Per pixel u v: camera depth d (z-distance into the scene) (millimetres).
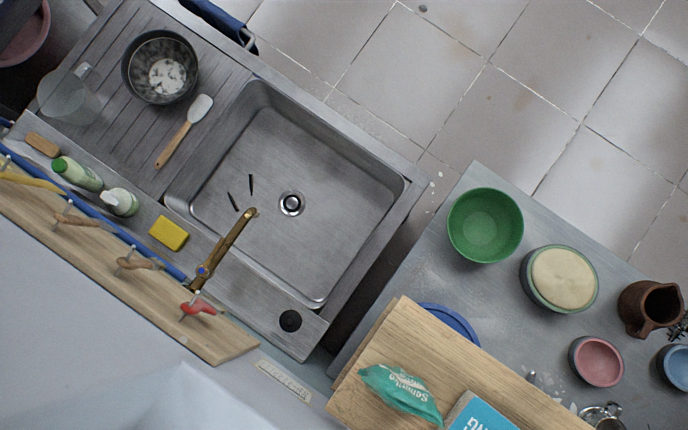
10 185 1346
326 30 3007
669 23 3005
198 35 2123
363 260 2036
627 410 2044
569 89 2974
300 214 2293
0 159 1591
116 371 773
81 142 2087
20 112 2766
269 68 2102
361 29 3007
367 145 2074
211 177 2308
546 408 1316
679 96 2969
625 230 2906
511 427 1230
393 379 1169
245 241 2284
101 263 1211
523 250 2098
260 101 2276
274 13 3017
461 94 2973
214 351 1141
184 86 2089
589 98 2969
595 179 2930
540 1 3019
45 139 2047
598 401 2047
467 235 2099
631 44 2995
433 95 2973
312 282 2269
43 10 2688
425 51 2995
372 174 2278
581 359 2041
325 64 2991
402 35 3004
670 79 2977
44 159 2073
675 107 2964
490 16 3012
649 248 2897
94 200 2059
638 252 2895
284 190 2303
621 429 1951
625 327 2015
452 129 2956
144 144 2085
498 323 2074
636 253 2895
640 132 2952
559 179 2931
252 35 2132
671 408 2044
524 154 2943
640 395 2049
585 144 2947
